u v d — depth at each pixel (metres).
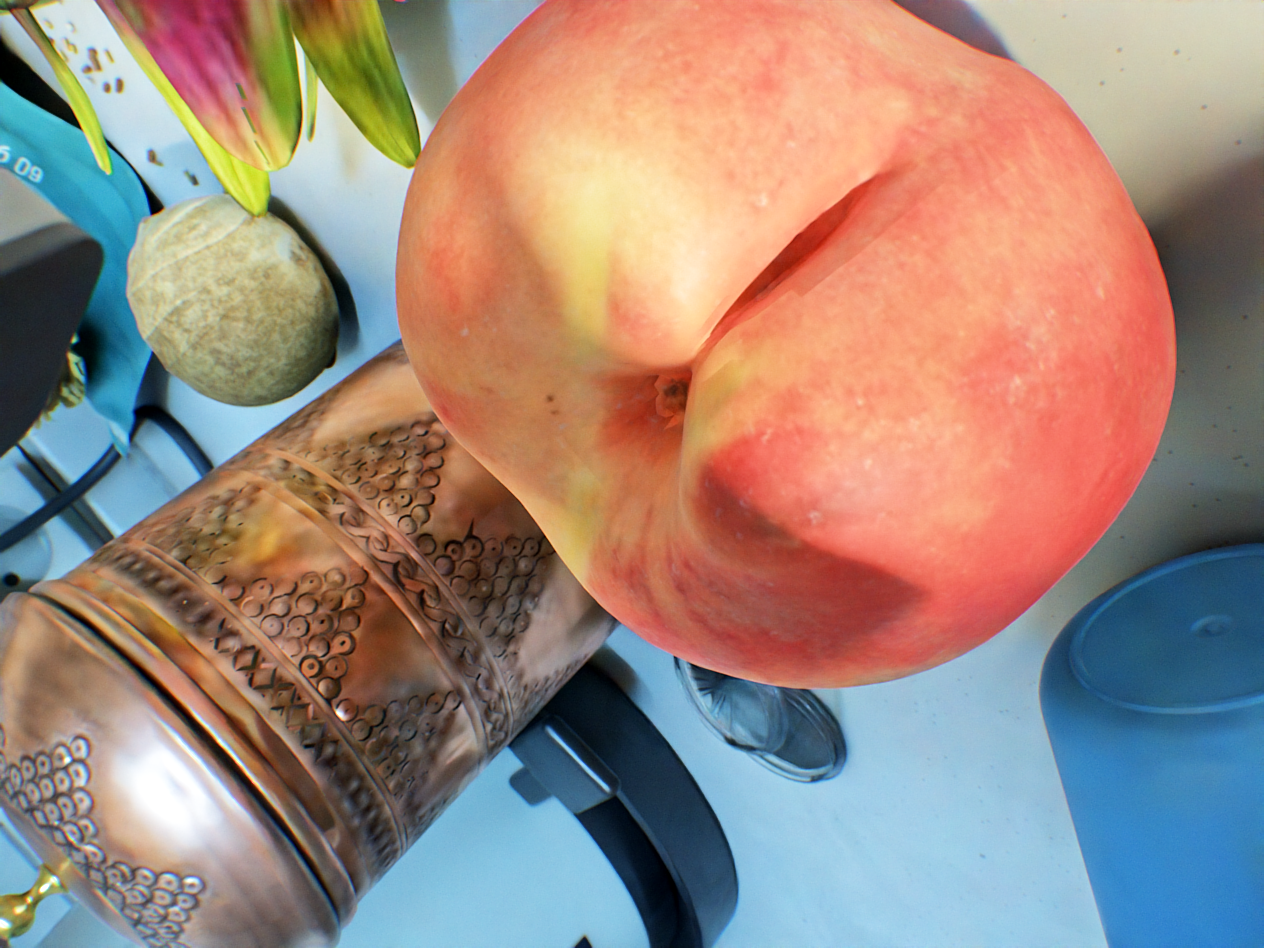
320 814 0.198
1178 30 0.132
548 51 0.115
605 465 0.131
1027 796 0.236
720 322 0.113
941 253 0.104
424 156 0.130
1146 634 0.155
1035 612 0.203
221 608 0.199
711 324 0.113
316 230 0.280
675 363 0.119
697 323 0.112
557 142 0.111
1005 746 0.231
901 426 0.102
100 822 0.186
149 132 0.303
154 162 0.309
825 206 0.110
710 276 0.109
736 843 0.337
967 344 0.102
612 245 0.110
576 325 0.119
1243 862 0.135
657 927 0.340
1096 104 0.143
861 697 0.253
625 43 0.109
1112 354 0.108
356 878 0.211
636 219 0.108
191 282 0.256
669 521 0.123
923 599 0.113
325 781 0.198
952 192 0.106
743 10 0.109
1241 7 0.127
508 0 0.195
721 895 0.342
